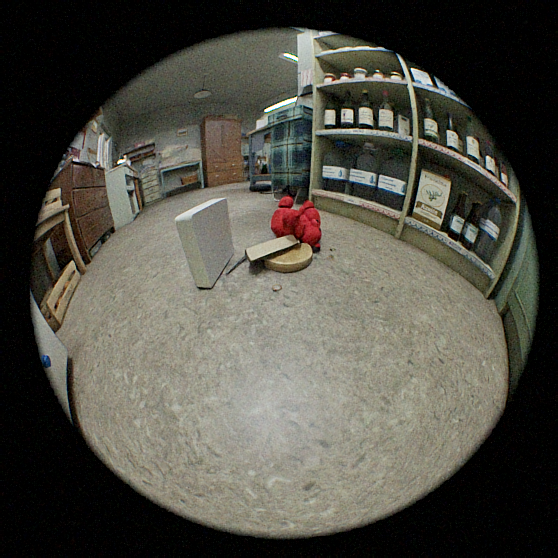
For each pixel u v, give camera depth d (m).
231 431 0.125
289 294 0.313
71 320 0.160
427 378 0.154
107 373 0.126
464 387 0.106
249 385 0.176
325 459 0.097
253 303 0.292
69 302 0.206
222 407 0.148
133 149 1.446
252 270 0.375
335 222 0.696
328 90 0.397
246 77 1.113
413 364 0.180
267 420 0.141
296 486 0.068
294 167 0.806
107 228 0.769
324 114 0.546
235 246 0.476
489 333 0.162
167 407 0.129
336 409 0.149
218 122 2.258
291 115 0.580
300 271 0.374
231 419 0.137
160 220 0.897
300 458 0.101
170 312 0.262
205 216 0.260
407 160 0.537
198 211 0.234
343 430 0.126
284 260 0.362
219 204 0.307
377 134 0.399
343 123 0.491
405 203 0.489
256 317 0.267
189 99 1.392
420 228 0.483
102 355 0.147
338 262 0.411
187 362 0.191
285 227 0.372
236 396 0.163
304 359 0.208
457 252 0.385
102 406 0.070
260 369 0.195
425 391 0.138
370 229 0.662
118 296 0.282
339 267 0.392
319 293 0.316
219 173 3.189
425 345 0.203
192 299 0.294
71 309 0.190
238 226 0.626
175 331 0.231
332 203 0.815
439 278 0.372
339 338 0.234
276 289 0.317
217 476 0.069
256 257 0.331
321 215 0.782
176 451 0.082
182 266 0.391
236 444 0.112
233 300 0.296
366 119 0.396
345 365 0.198
